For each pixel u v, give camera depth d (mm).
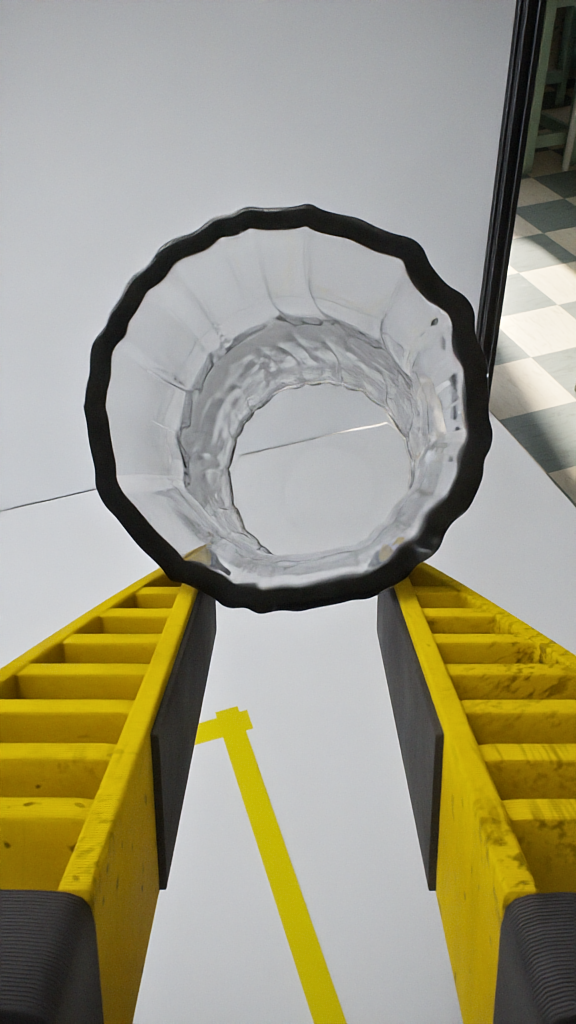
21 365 851
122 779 89
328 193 837
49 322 832
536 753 94
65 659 127
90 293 826
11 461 917
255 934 602
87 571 877
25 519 941
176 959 592
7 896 71
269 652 789
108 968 78
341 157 818
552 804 84
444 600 147
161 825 104
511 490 943
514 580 843
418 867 633
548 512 915
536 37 782
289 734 723
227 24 714
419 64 785
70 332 845
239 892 625
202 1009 568
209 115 756
